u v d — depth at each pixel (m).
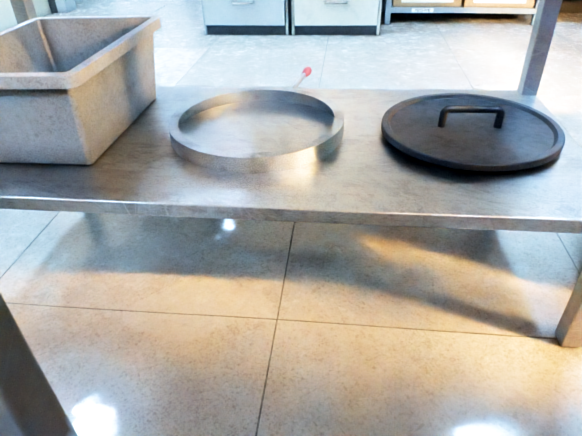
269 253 1.023
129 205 0.717
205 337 0.833
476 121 0.883
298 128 0.924
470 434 0.677
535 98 1.018
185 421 0.703
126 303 0.908
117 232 1.100
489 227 0.672
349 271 0.969
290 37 2.516
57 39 1.031
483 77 1.922
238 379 0.760
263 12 2.477
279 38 2.505
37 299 0.923
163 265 0.998
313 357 0.793
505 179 0.743
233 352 0.805
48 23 1.016
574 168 0.767
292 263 0.993
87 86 0.754
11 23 2.828
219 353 0.804
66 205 0.730
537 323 0.845
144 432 0.690
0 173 0.796
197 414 0.712
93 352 0.813
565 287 0.918
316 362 0.784
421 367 0.773
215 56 2.258
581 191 0.709
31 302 0.916
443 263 0.984
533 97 1.023
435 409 0.711
